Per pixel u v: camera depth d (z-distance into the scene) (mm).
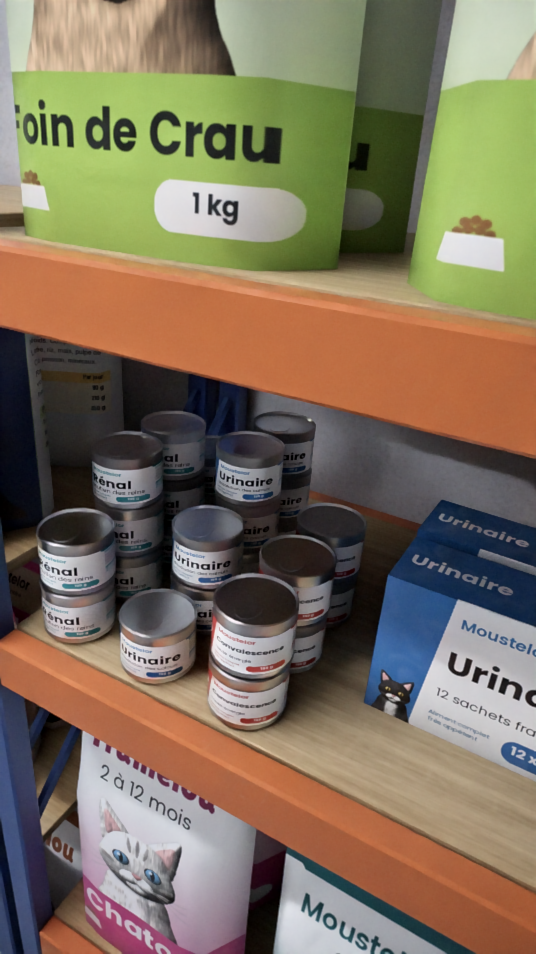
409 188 529
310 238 412
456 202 327
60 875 1251
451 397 320
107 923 826
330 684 607
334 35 366
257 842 828
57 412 944
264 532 687
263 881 875
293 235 404
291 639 527
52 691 609
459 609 502
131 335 405
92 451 630
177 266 404
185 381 1028
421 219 378
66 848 1236
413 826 483
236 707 538
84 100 402
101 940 846
